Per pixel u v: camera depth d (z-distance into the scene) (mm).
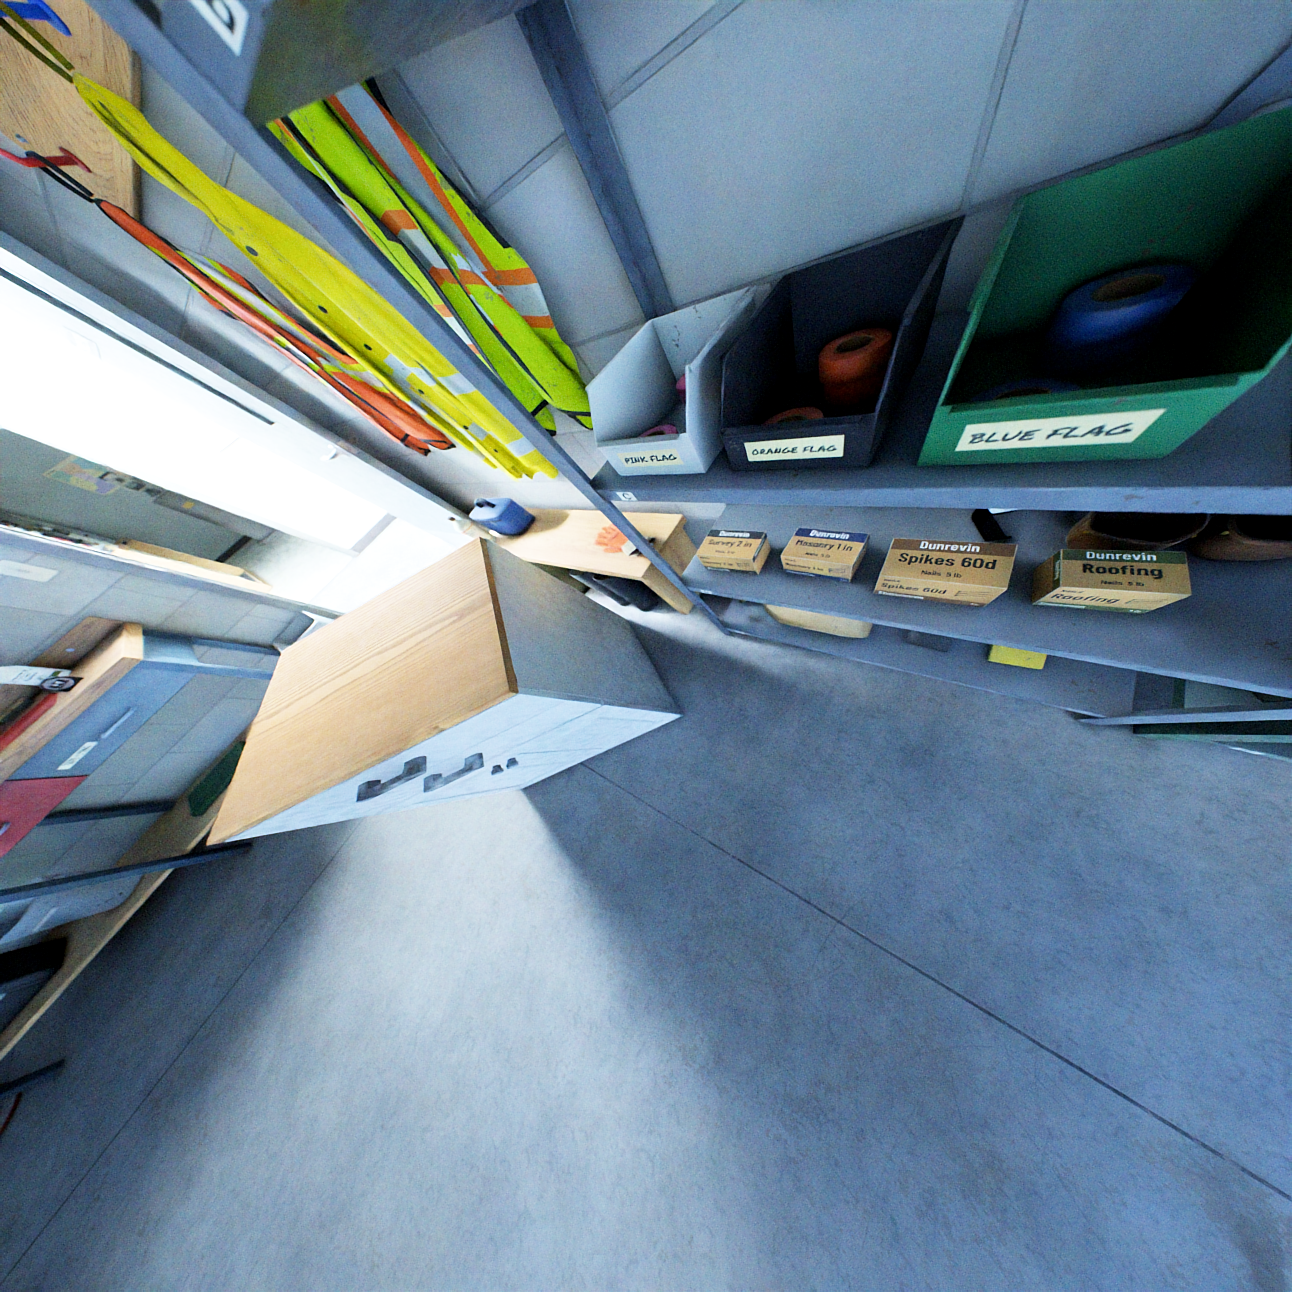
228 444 2463
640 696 981
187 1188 1006
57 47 449
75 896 1396
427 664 656
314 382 1126
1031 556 580
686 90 324
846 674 1053
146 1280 927
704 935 860
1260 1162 495
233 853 1633
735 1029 757
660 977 850
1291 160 215
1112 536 489
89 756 1222
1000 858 740
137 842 1713
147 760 1684
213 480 2462
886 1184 595
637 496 482
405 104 400
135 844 1711
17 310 1029
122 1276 953
